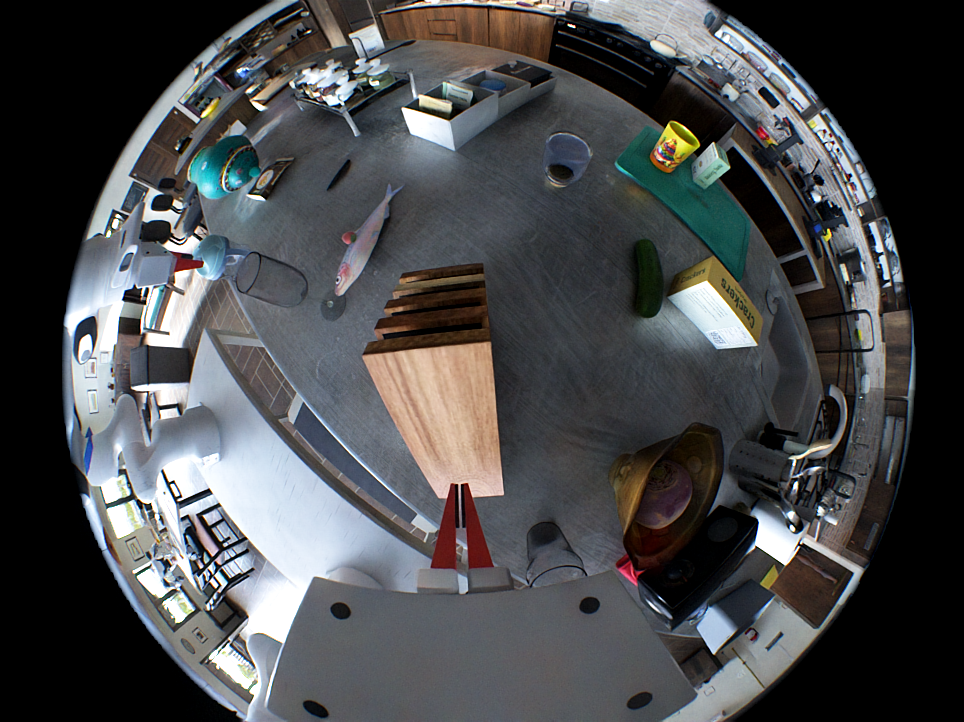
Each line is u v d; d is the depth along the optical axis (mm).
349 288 428
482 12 574
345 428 429
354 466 1034
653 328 421
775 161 376
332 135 427
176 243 596
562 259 423
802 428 413
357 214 427
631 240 421
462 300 268
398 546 446
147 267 78
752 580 394
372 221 404
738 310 299
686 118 829
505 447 426
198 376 453
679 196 408
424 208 425
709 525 370
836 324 592
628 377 422
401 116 425
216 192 335
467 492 143
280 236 430
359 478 1034
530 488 426
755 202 912
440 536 101
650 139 407
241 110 315
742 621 223
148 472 147
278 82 395
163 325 1394
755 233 414
